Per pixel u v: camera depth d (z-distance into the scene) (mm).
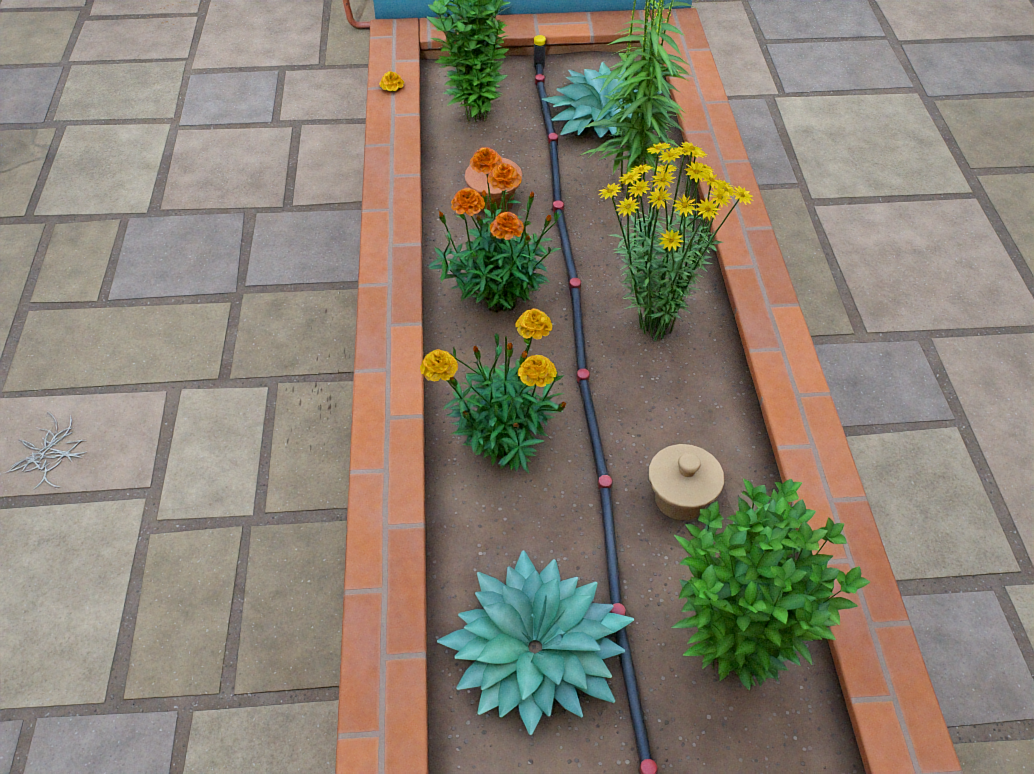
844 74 3006
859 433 2145
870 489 2048
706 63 2160
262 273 2450
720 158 1948
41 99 2914
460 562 1431
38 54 3066
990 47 3102
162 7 3243
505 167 1511
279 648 1822
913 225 2570
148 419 2159
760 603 1067
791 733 1278
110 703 1759
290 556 1944
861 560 1378
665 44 2207
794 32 3156
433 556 1440
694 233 1460
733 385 1647
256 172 2701
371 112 2043
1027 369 2258
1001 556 1947
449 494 1510
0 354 2280
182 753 1704
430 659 1341
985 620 1860
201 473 2069
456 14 1893
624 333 1720
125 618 1864
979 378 2240
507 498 1507
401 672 1273
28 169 2707
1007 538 1979
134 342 2303
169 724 1732
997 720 1741
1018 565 1937
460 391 1449
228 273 2450
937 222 2578
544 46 2193
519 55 2273
